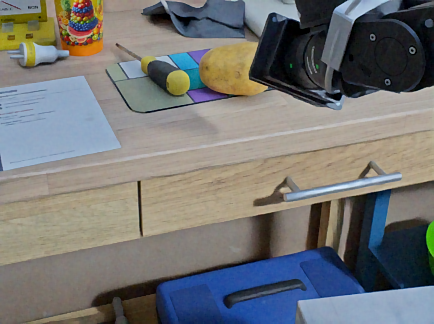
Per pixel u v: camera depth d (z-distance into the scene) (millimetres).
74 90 868
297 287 1230
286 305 1206
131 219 790
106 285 1451
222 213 832
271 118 802
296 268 1296
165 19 1120
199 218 823
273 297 1224
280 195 849
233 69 811
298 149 790
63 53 952
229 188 816
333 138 799
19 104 831
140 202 789
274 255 1574
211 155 753
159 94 855
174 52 989
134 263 1447
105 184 725
